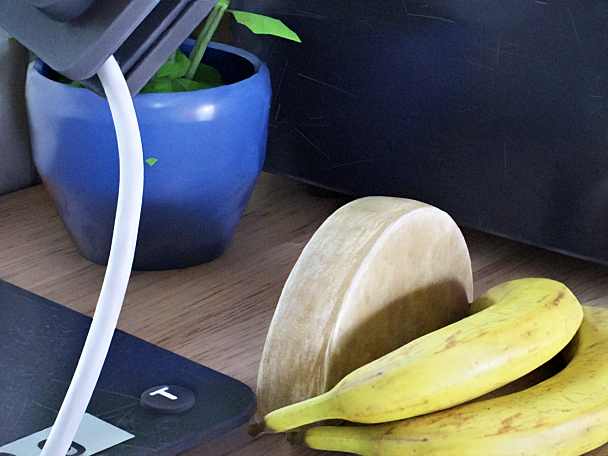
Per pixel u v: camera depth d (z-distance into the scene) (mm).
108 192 685
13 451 526
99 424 545
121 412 554
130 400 563
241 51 737
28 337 609
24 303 638
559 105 680
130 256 317
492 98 699
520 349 553
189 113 672
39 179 825
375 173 753
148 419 550
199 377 581
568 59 670
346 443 554
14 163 809
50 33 326
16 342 604
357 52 736
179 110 670
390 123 738
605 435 553
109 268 317
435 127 723
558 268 731
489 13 686
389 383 538
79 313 630
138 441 536
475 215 725
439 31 705
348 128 754
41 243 743
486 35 691
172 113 669
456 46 702
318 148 769
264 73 706
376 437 548
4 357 592
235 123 687
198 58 708
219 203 703
